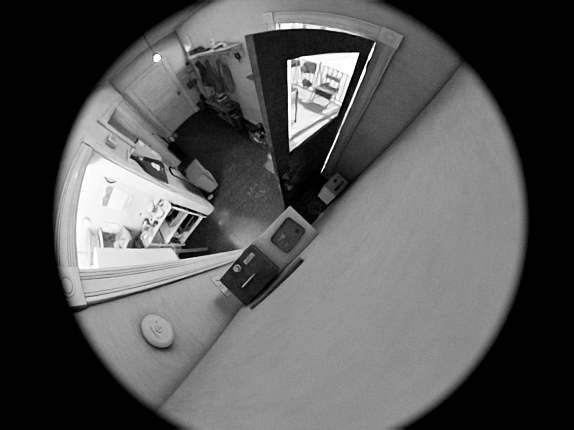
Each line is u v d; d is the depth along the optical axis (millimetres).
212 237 2070
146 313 220
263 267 659
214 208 2140
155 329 190
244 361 136
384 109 647
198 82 1794
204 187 1832
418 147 228
